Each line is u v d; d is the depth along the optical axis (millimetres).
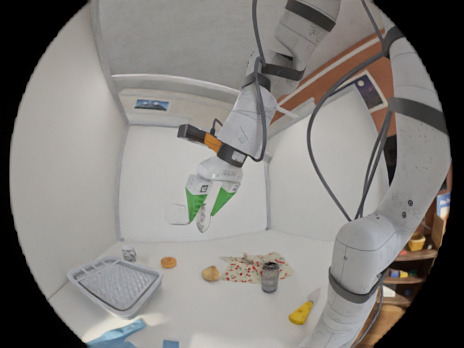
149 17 445
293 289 332
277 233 1132
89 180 430
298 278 395
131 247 536
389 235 58
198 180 183
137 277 329
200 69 1345
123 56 783
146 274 360
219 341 138
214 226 1101
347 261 90
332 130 724
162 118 1537
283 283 387
